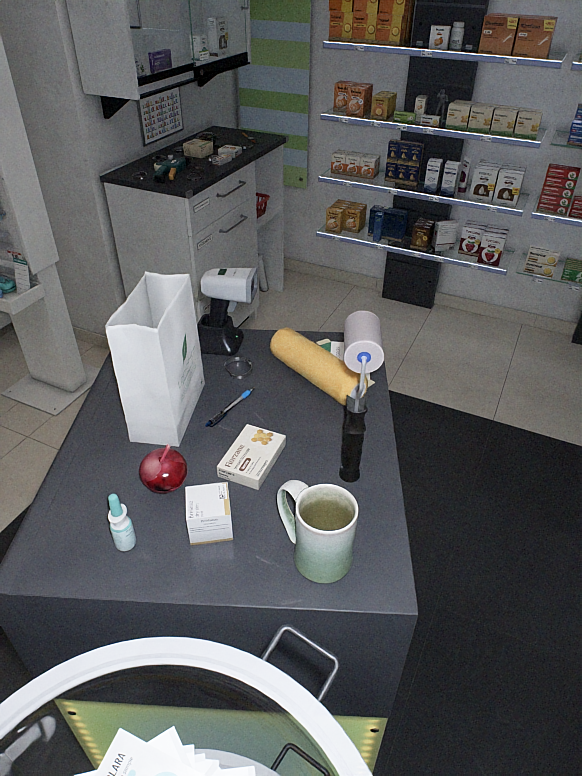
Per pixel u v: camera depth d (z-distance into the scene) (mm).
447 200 2744
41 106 2271
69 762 1487
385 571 810
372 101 2663
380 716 965
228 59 2581
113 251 2621
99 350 2959
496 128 2498
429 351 2973
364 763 1116
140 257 2573
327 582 786
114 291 2704
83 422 1051
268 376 1164
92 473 952
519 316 3169
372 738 1036
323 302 3357
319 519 821
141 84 2157
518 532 2077
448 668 1689
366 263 3414
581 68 2223
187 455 987
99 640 846
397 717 1582
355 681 888
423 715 1586
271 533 860
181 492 922
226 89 3071
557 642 1753
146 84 2200
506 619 1812
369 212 3223
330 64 2865
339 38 2568
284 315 3240
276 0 2784
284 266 3677
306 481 942
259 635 813
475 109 2493
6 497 2187
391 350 2977
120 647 856
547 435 2481
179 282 998
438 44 2419
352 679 884
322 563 761
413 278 3245
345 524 804
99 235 2537
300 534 751
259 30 2900
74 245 2646
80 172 2378
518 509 2161
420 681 1659
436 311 3287
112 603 778
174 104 2706
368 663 850
